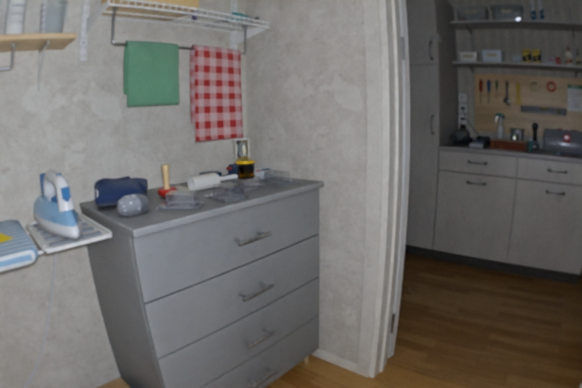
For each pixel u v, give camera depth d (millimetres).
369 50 1224
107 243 969
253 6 1544
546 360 1342
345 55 1302
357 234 1398
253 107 1639
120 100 1185
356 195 1375
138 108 1248
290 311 1363
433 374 1424
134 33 1179
